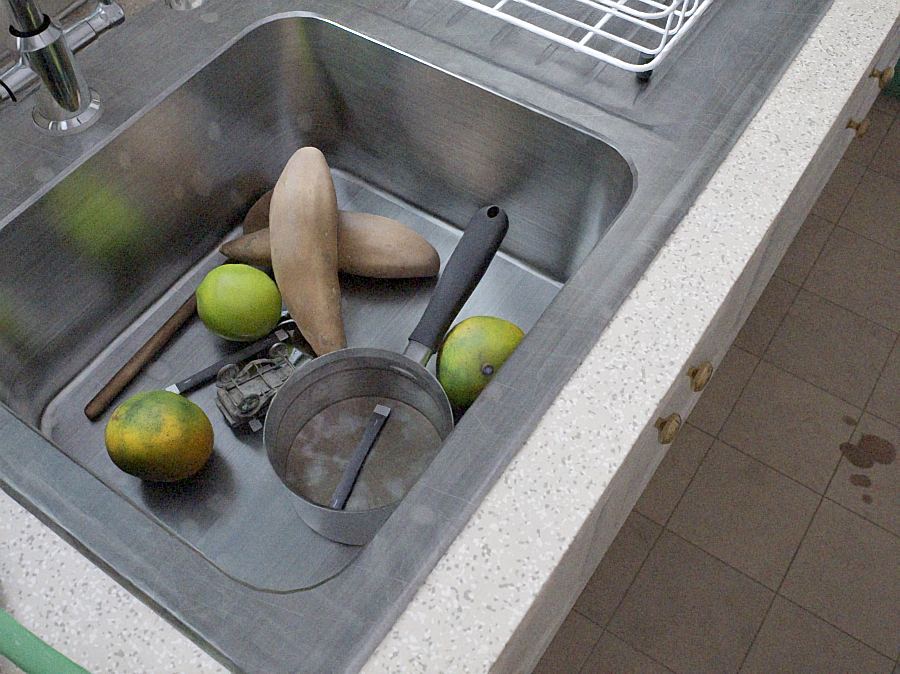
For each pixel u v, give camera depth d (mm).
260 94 800
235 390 720
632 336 570
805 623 1363
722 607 1379
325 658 454
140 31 751
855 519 1460
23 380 704
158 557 486
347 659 452
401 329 782
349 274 818
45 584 479
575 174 713
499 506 504
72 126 676
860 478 1501
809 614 1371
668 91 710
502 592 476
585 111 687
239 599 472
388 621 464
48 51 627
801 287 1737
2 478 511
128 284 762
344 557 664
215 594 474
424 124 777
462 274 709
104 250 722
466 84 716
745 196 639
